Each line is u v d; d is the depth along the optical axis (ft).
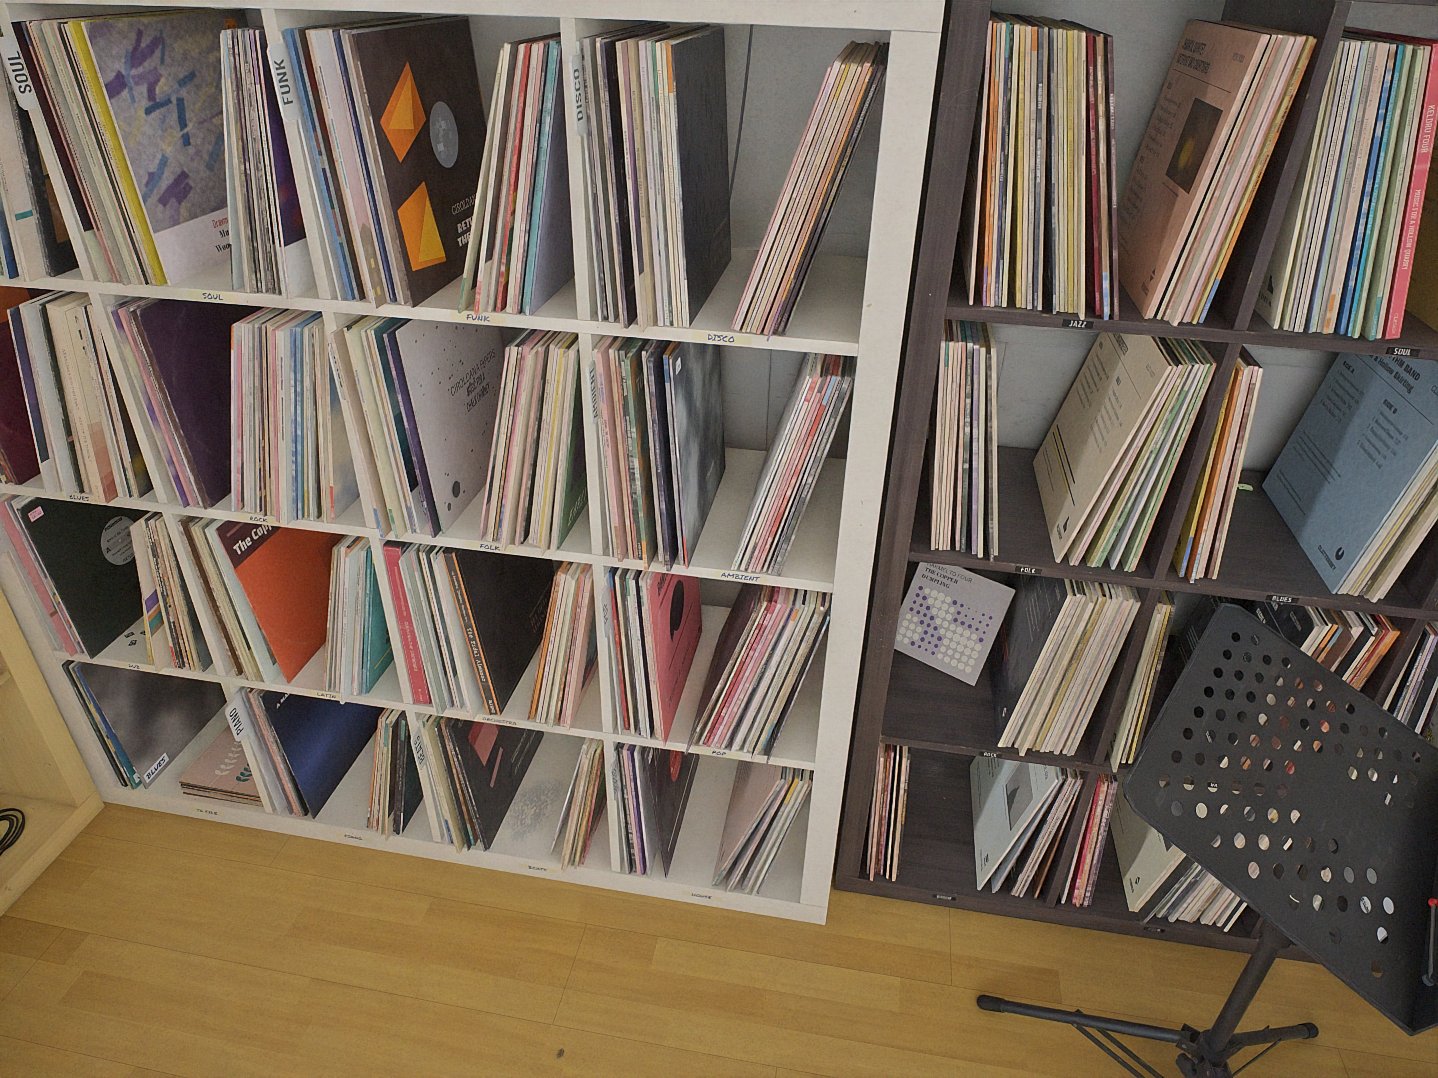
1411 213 3.354
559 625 4.695
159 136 3.954
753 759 4.873
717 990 5.187
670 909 5.623
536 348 3.934
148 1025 4.916
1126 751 4.872
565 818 5.988
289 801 5.915
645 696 4.847
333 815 5.954
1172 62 4.107
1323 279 3.543
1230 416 3.823
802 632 4.475
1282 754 3.558
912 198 3.344
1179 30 4.298
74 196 3.909
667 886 5.619
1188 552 4.219
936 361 3.913
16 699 5.461
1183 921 5.472
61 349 4.250
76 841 5.914
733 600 6.403
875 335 3.631
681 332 3.771
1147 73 4.411
